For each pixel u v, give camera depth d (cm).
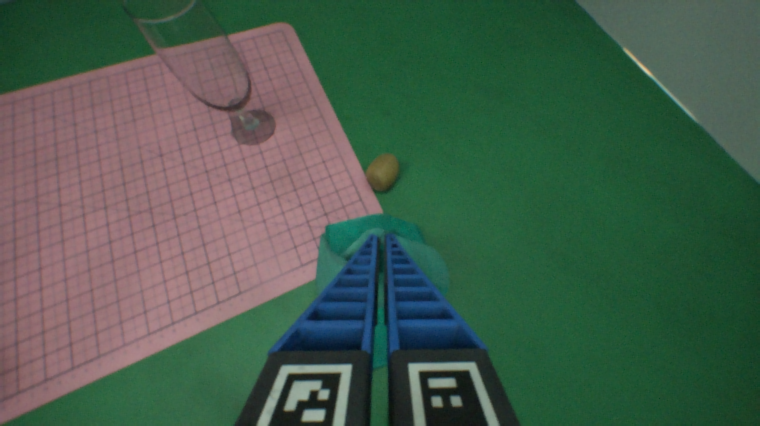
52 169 34.2
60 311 28.7
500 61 46.4
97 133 36.5
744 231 37.7
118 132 36.7
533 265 34.0
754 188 40.4
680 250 36.0
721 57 39.1
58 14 44.0
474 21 49.7
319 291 26.8
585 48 49.0
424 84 43.5
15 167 34.0
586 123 42.8
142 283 30.2
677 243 36.4
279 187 35.3
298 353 5.6
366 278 8.9
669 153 41.7
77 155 35.1
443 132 40.4
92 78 39.6
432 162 38.4
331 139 38.4
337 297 8.1
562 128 42.1
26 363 26.9
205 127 37.8
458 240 34.6
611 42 50.1
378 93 42.2
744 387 30.5
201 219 33.2
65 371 26.8
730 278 35.1
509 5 52.0
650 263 35.1
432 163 38.4
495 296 32.4
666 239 36.5
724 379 30.7
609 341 31.4
